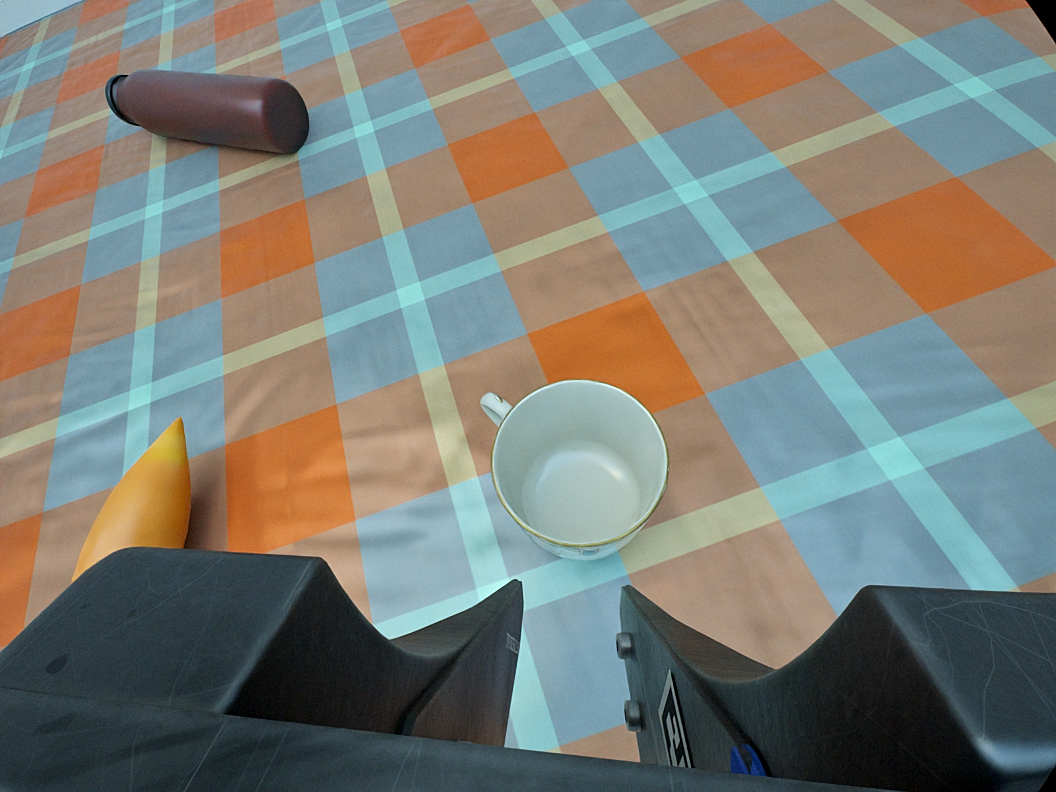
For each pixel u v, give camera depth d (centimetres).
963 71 30.6
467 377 27.3
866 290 25.1
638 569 21.3
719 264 27.5
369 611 22.6
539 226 31.3
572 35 40.3
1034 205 25.5
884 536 20.1
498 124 36.8
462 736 7.3
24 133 50.8
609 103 35.5
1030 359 22.1
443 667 6.6
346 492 25.5
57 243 40.6
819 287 25.7
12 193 45.7
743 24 36.7
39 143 49.1
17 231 42.6
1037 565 18.7
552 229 31.0
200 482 27.5
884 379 22.9
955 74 30.6
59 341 35.1
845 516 20.7
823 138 30.3
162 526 23.2
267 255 35.0
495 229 31.9
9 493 29.7
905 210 26.8
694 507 22.0
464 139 36.7
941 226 26.0
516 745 19.2
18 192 45.6
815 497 21.2
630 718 10.5
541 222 31.5
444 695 6.3
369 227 34.3
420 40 44.4
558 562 22.0
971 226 25.6
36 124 51.2
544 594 21.5
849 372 23.4
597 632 20.5
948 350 23.0
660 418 24.1
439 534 23.6
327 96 43.0
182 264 36.4
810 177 29.1
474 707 8.0
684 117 33.4
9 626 25.7
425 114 39.1
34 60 59.2
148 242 38.4
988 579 18.8
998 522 19.5
